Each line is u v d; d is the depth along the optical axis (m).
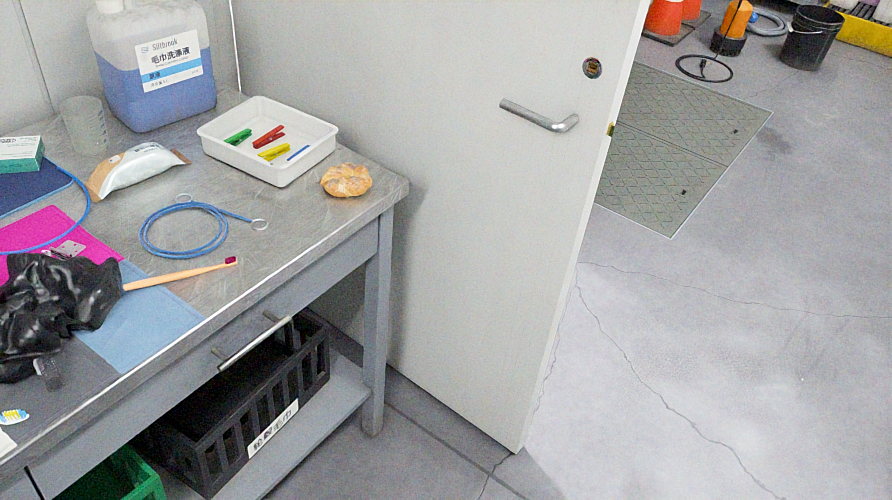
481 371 1.799
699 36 4.034
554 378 2.098
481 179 1.470
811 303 2.442
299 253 1.196
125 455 1.372
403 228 1.714
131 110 1.375
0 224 1.184
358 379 1.783
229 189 1.307
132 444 1.578
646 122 3.266
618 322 2.292
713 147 3.154
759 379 2.165
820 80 3.748
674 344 2.242
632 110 3.337
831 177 3.051
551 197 1.375
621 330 2.267
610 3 1.108
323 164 1.391
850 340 2.325
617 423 1.997
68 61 1.442
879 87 3.748
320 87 1.651
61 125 1.411
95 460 1.043
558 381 2.091
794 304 2.430
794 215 2.819
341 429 1.904
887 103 3.618
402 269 1.799
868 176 3.083
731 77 3.667
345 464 1.827
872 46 4.079
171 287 1.112
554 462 1.886
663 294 2.410
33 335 0.956
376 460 1.844
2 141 1.298
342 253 1.345
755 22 4.260
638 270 2.490
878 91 3.712
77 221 1.206
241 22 1.719
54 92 1.448
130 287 1.074
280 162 1.377
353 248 1.369
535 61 1.247
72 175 1.283
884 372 2.232
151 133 1.418
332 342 2.125
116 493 1.490
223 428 1.428
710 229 2.703
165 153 1.313
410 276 1.792
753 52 3.937
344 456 1.844
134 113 1.379
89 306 1.041
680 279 2.474
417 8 1.355
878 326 2.386
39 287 1.061
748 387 2.138
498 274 1.580
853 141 3.299
